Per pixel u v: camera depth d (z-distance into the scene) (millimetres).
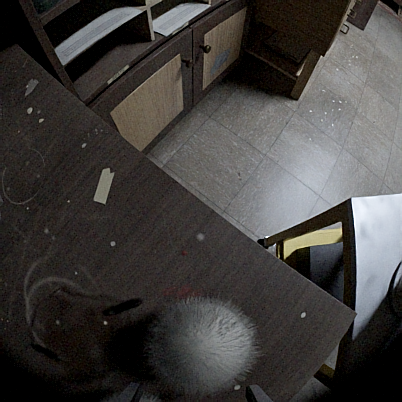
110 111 607
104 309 165
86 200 206
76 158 223
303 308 161
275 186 973
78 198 207
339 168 996
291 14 803
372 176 972
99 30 459
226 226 195
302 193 955
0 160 224
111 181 213
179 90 837
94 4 516
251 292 171
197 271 180
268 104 1145
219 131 1084
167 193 208
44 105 253
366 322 242
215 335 110
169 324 126
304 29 817
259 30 1226
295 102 1151
